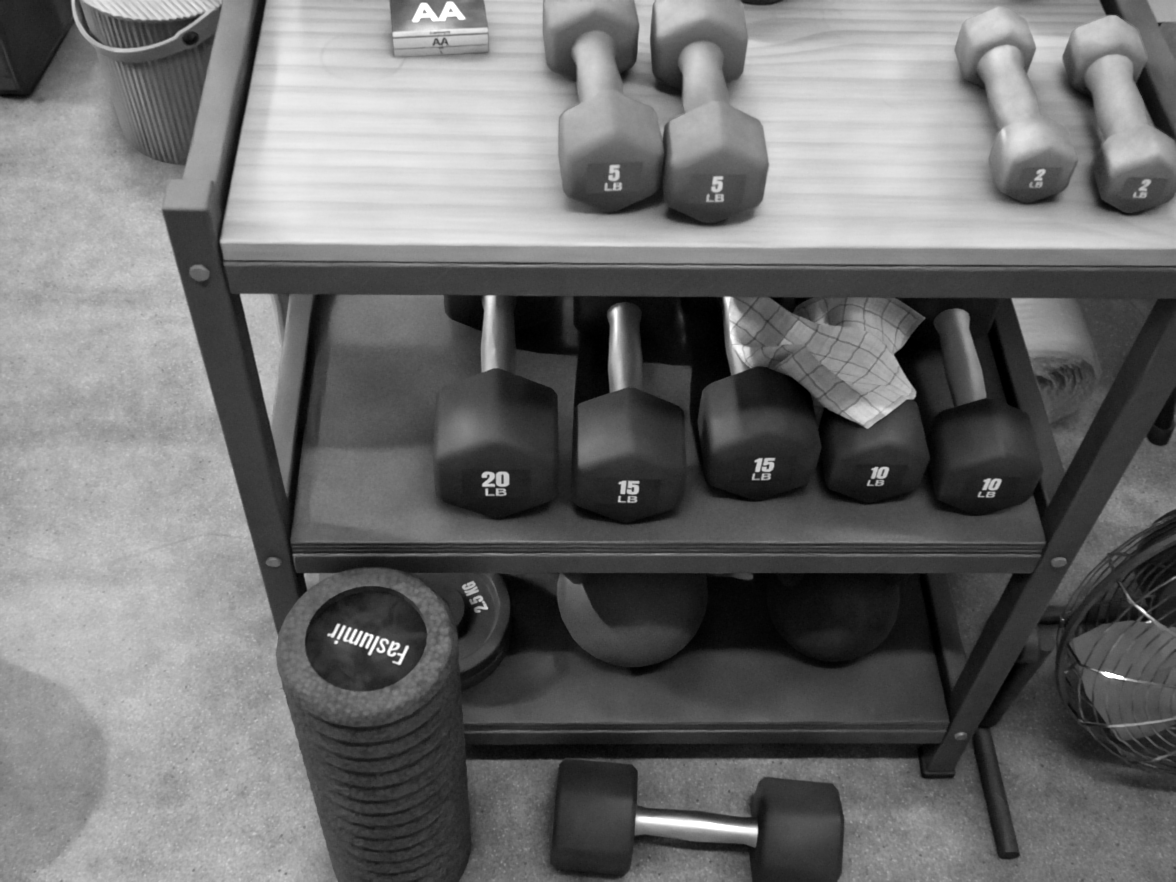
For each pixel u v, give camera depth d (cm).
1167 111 98.6
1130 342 198.3
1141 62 97.9
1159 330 98.7
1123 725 139.8
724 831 143.9
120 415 184.7
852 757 156.9
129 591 167.8
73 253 203.4
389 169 94.2
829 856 139.8
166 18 194.4
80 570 169.5
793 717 145.4
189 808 151.0
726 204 89.7
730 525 119.2
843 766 156.2
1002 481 116.2
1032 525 120.1
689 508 120.2
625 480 113.5
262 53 101.8
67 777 152.8
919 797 154.2
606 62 94.3
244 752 155.2
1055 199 94.2
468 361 130.1
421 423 125.2
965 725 145.8
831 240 91.1
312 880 146.4
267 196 92.2
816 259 91.7
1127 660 142.4
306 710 110.6
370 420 125.3
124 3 196.0
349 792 120.8
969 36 98.9
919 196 94.0
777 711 145.8
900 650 150.9
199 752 155.0
